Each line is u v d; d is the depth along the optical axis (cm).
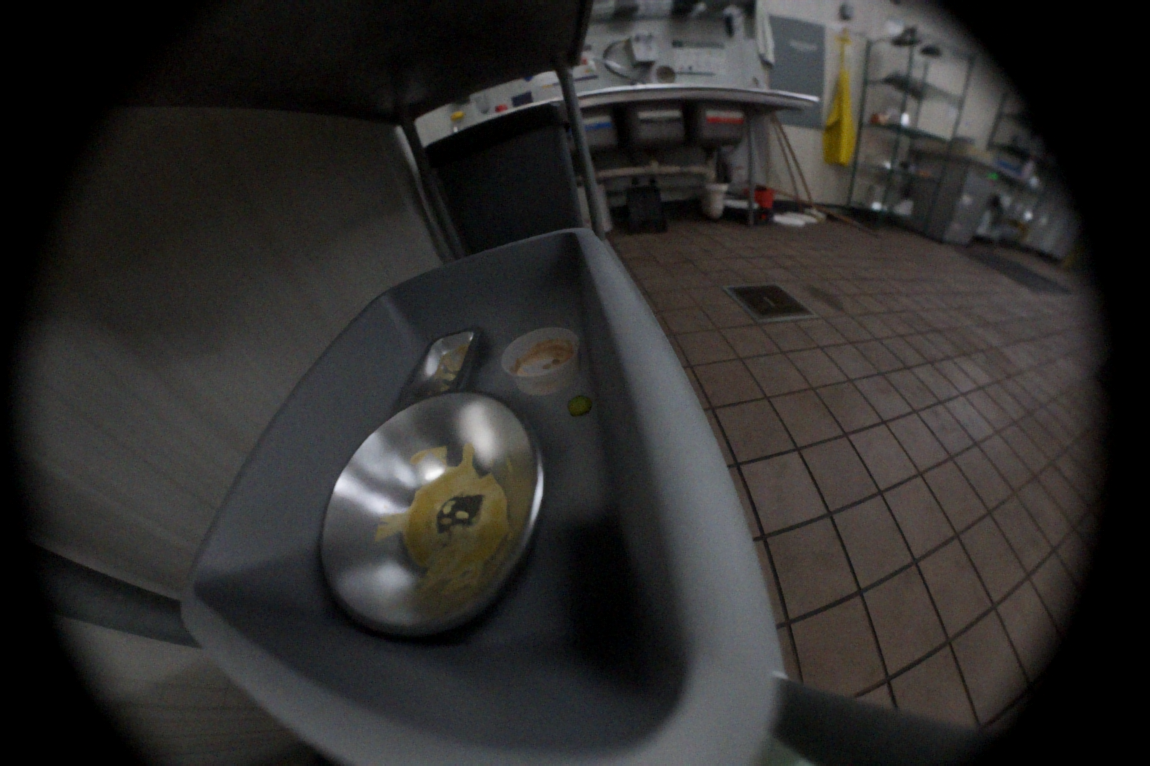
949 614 14.6
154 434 12.2
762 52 69.9
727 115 98.9
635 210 156.7
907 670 13.8
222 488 19.5
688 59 100.7
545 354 46.0
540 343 45.3
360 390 33.6
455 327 46.7
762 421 54.2
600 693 8.0
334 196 39.6
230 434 21.9
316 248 37.3
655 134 115.4
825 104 97.9
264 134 20.1
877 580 25.1
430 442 31.9
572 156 133.3
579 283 40.5
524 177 77.4
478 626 20.4
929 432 35.4
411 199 69.7
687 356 74.1
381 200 55.4
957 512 22.9
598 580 21.8
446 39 25.4
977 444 27.0
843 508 36.0
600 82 121.5
